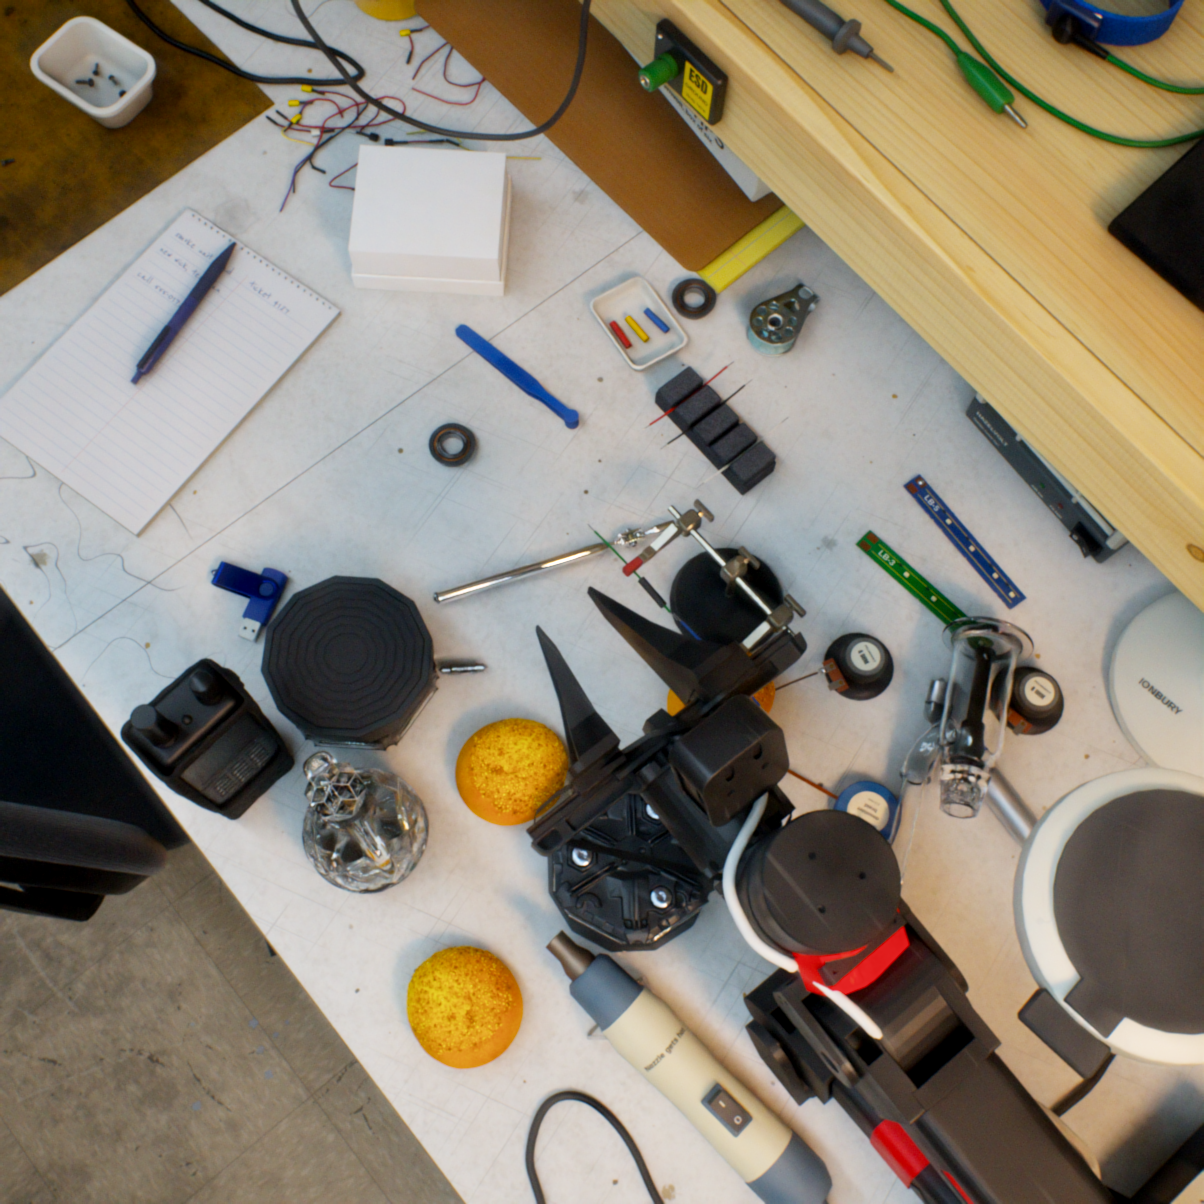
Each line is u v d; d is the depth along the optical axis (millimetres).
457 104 1144
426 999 887
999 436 1037
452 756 972
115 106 1093
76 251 1095
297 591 1008
